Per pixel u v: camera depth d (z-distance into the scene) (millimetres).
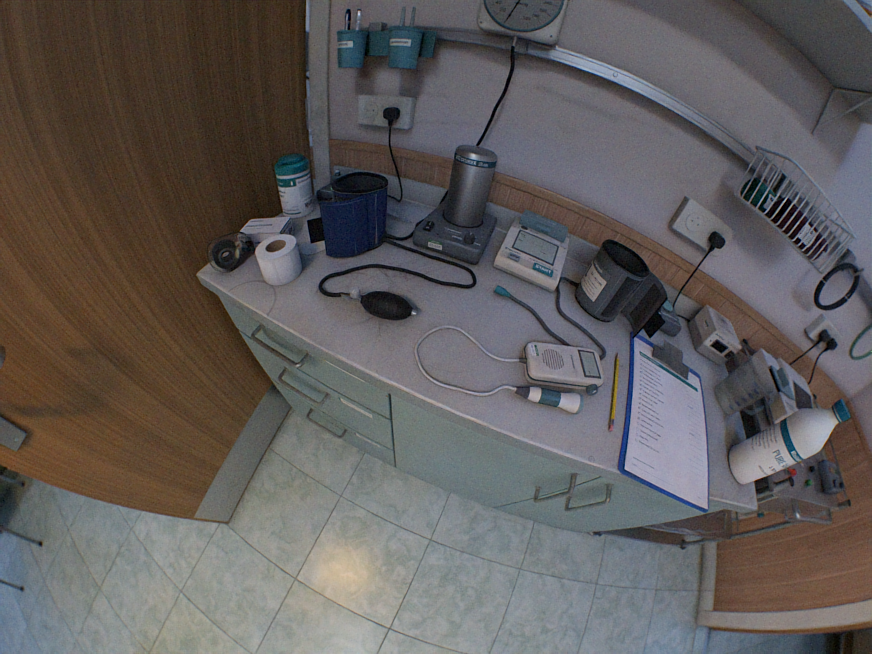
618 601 695
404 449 659
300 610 587
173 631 334
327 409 700
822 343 350
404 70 467
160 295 388
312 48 444
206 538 645
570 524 730
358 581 713
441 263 534
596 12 255
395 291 464
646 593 702
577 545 881
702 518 597
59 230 141
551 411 360
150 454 393
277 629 511
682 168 391
